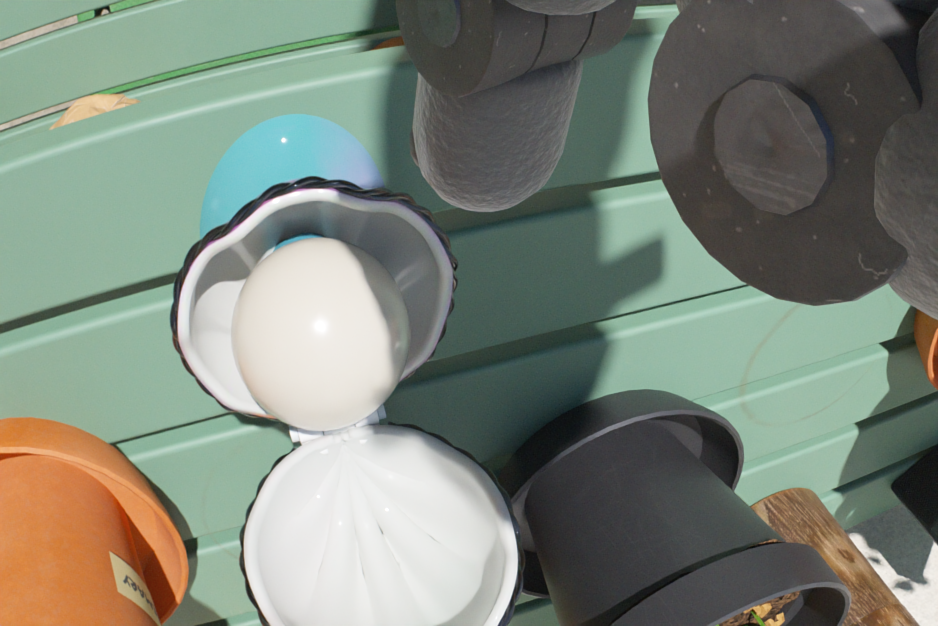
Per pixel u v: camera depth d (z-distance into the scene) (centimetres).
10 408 20.7
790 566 30.9
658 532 32.3
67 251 19.5
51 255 19.2
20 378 20.5
